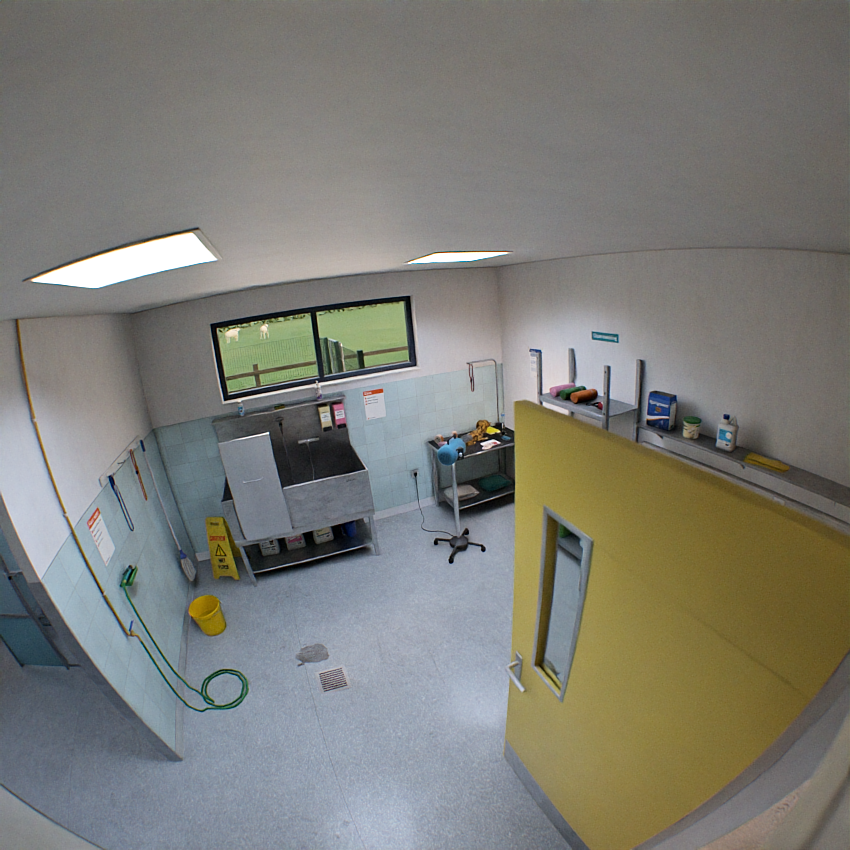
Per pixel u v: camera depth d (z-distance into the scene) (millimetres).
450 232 1610
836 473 1349
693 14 158
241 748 1629
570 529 888
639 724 669
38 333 1313
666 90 328
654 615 644
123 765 1191
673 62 257
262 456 2969
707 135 435
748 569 442
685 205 967
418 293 3903
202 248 1091
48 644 1705
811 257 1294
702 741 475
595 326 3037
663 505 612
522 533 1121
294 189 739
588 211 1196
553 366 3653
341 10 208
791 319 1522
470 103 432
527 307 3830
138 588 1994
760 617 410
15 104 114
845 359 1235
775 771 292
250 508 3015
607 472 745
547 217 1328
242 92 313
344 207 975
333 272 2988
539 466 982
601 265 2811
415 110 446
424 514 4346
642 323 2583
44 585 1003
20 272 580
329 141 518
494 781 1468
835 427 1346
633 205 1054
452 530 3990
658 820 522
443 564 3463
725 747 413
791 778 248
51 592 1037
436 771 1568
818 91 169
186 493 3403
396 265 3056
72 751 1069
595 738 840
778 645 367
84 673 1836
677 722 554
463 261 3223
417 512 4400
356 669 2350
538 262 3508
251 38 218
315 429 3784
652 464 628
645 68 288
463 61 320
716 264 1904
